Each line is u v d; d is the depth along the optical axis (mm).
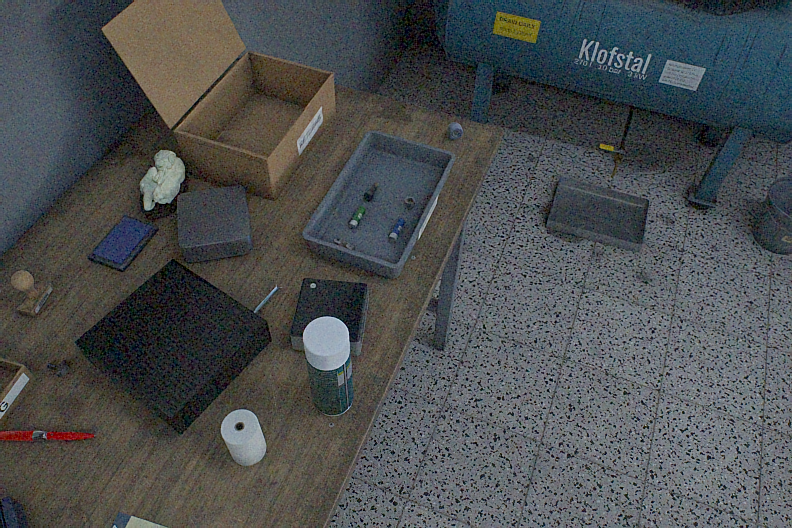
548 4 2090
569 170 2559
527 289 2200
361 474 1801
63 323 1063
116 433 949
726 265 2276
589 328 2107
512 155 2608
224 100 1322
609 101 2829
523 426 1896
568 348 2060
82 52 1194
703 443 1872
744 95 2021
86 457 926
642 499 1770
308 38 2052
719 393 1970
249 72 1380
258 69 1375
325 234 1183
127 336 975
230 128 1359
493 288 2200
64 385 995
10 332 1051
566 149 2634
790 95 1969
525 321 2120
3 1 1011
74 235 1179
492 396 1953
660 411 1931
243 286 1114
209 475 912
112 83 1292
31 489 897
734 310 2159
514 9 2128
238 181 1232
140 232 1167
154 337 975
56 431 936
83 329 1057
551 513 1744
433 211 1228
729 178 2545
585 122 2740
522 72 2309
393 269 1096
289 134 1203
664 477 1809
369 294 1108
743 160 2609
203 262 1145
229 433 866
